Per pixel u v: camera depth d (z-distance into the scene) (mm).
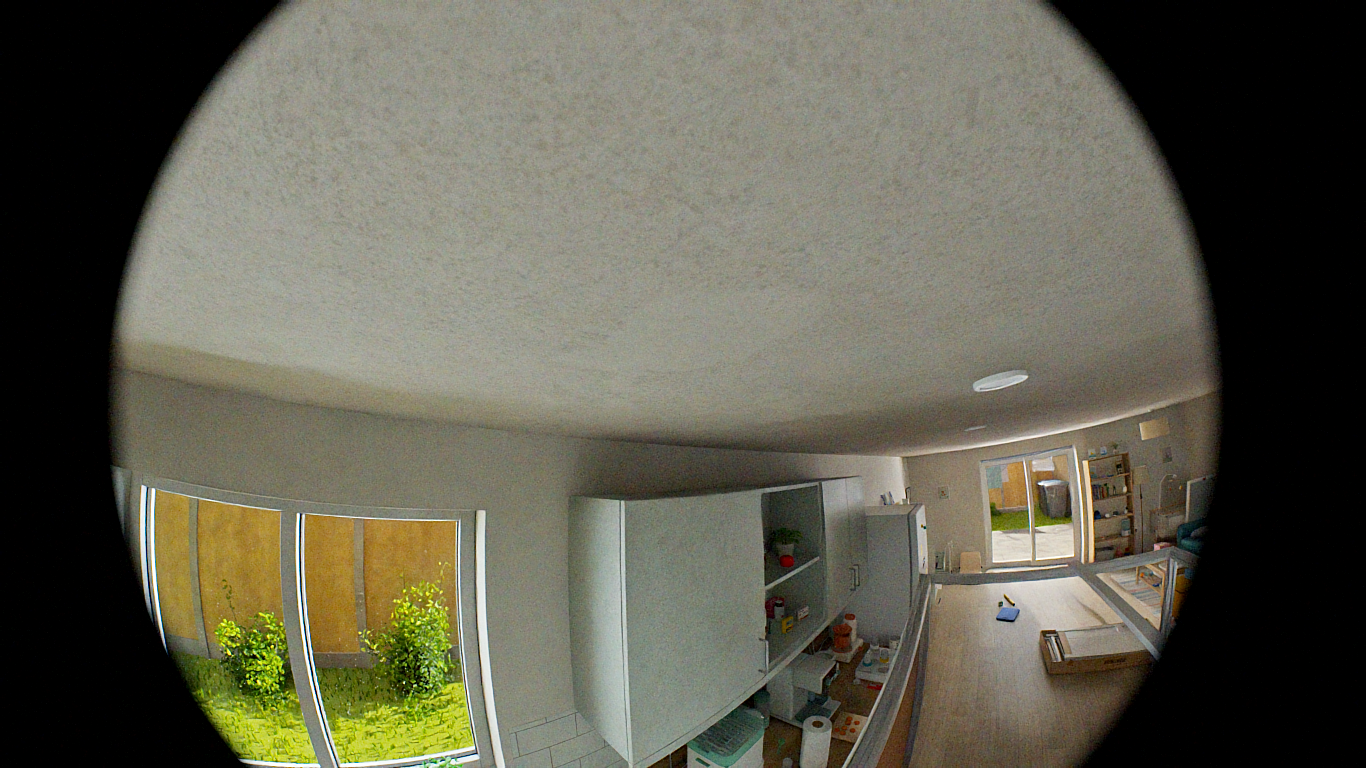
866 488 3066
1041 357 340
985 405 702
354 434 594
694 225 167
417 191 123
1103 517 2451
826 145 113
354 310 215
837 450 2025
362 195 114
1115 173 62
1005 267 171
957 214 136
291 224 113
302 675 411
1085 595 1903
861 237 169
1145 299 142
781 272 209
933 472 5012
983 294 210
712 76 87
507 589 758
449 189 127
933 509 4882
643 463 1172
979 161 99
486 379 417
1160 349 237
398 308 224
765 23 66
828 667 1124
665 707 644
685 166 129
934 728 1337
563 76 85
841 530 1579
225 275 122
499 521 793
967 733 1140
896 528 1803
